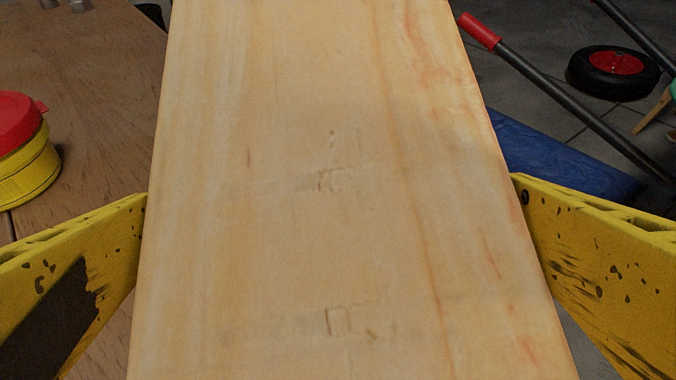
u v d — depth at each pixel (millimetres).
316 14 119
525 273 80
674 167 1456
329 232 87
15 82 484
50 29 601
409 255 83
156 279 84
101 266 78
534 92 1858
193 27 119
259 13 120
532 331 75
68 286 68
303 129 100
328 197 91
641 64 1766
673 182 928
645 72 1706
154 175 97
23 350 57
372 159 95
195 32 118
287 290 82
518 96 1841
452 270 81
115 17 620
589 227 67
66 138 392
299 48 113
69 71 496
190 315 80
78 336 70
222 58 113
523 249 83
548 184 87
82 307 71
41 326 61
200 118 103
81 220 79
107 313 79
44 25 615
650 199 1352
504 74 1987
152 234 89
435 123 98
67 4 679
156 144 102
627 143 960
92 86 464
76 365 228
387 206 89
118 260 84
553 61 2055
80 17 630
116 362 229
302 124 100
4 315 55
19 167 312
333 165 95
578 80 1799
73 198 329
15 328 57
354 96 104
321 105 103
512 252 82
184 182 95
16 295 57
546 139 1552
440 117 99
